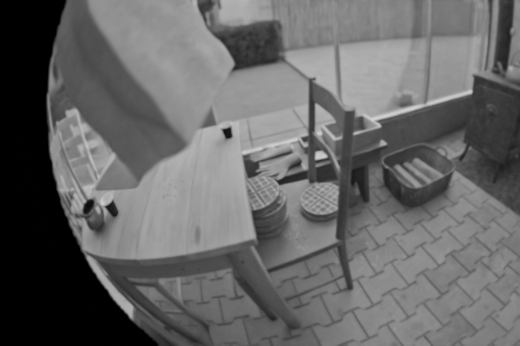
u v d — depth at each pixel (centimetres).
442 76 408.9
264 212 70.2
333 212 81.6
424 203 143.3
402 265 103.7
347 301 87.1
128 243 33.4
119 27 17.9
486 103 149.0
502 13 135.7
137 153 25.3
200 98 30.1
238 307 79.3
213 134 84.5
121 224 37.8
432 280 93.3
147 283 44.9
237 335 64.6
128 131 23.6
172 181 57.4
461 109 221.7
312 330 73.3
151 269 36.3
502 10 134.9
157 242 36.9
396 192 146.9
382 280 96.7
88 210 32.2
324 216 80.6
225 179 60.0
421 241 116.4
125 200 46.3
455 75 414.2
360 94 335.4
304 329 73.4
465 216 129.2
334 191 91.4
